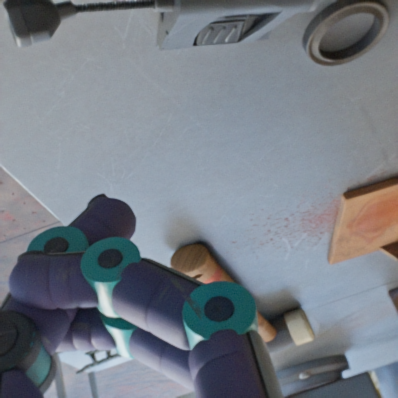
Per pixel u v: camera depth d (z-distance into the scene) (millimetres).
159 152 364
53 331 136
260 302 683
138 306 125
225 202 445
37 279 132
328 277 672
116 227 156
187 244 491
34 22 224
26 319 132
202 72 311
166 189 404
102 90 302
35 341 129
